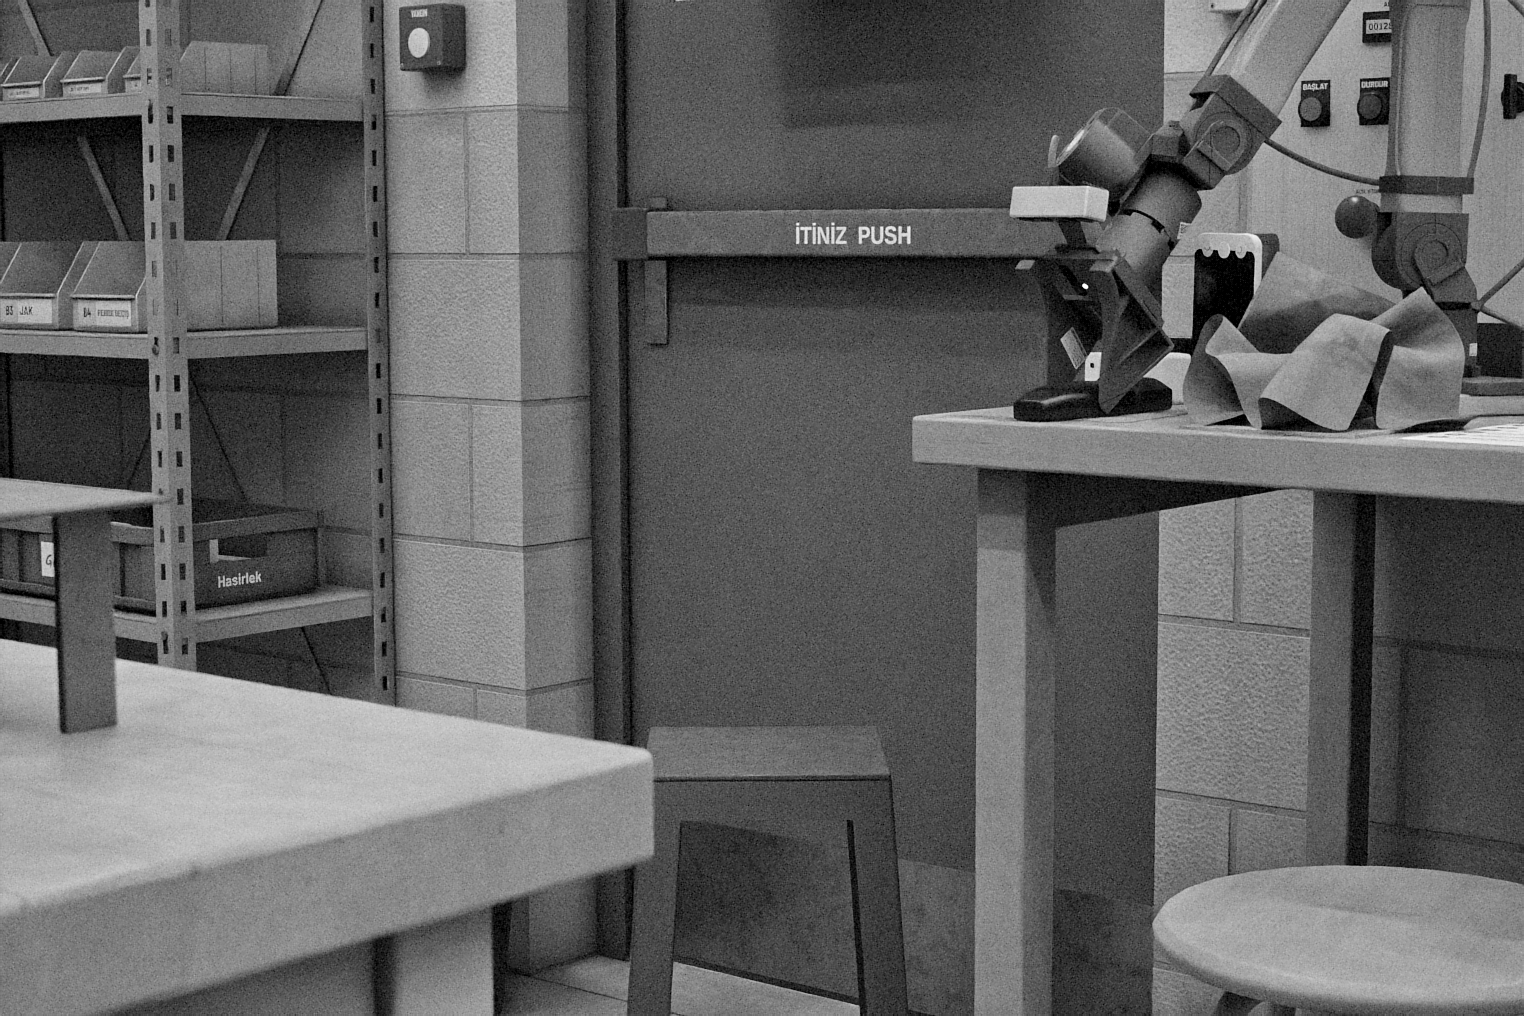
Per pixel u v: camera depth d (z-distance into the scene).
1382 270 2.173
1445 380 1.971
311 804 0.691
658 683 3.558
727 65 3.381
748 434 3.414
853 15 3.241
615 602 3.569
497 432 3.498
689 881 3.552
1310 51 2.113
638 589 3.567
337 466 3.716
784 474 3.380
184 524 3.361
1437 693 2.644
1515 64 2.230
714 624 3.482
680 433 3.491
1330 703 2.617
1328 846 2.632
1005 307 3.133
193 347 3.357
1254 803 2.794
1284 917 1.757
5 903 0.592
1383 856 2.700
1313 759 2.635
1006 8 3.093
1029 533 2.117
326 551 3.749
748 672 3.450
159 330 3.322
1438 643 2.639
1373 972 1.624
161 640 3.377
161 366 3.326
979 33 3.121
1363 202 2.302
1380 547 2.671
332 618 3.576
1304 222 2.375
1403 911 1.769
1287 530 2.739
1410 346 2.000
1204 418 1.992
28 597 3.615
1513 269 2.130
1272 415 1.912
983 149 3.133
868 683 3.320
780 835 3.439
